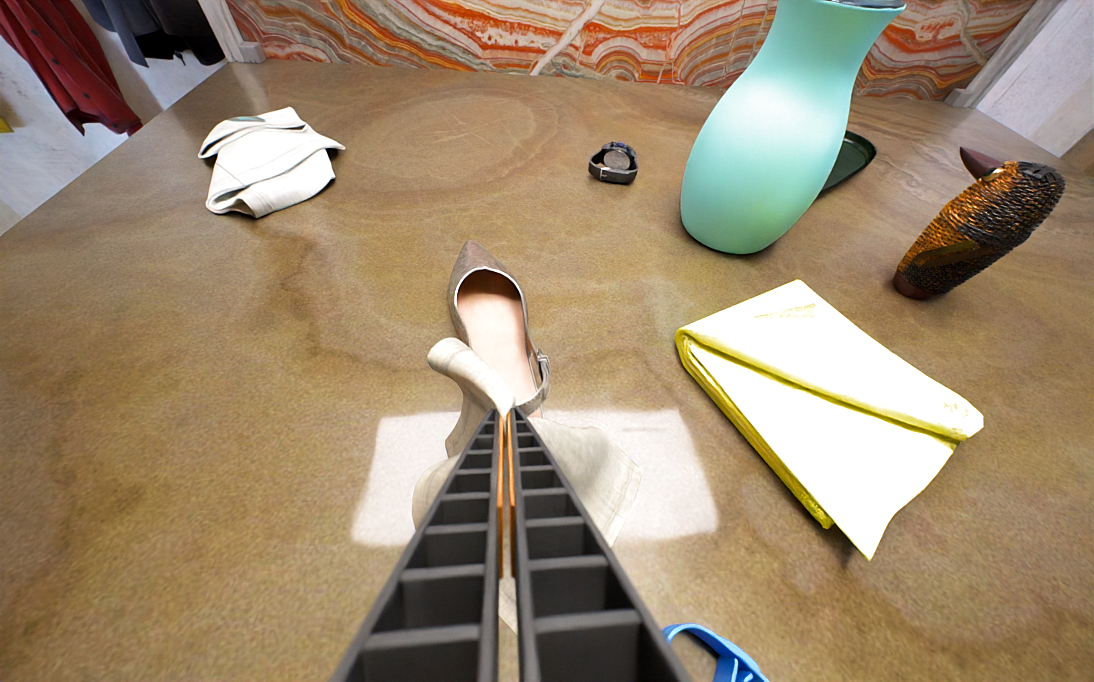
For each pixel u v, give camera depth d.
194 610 0.237
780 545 0.283
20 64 1.160
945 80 0.856
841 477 0.292
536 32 0.756
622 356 0.379
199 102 0.638
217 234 0.446
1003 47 0.803
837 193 0.601
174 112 0.612
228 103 0.643
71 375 0.326
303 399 0.328
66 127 1.300
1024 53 1.736
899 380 0.343
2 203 1.481
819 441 0.309
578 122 0.690
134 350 0.345
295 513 0.274
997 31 0.789
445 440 0.310
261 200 0.454
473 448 0.127
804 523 0.294
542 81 0.796
